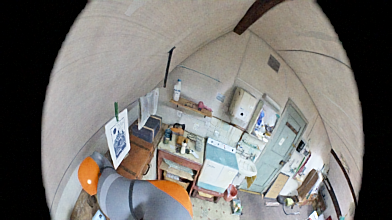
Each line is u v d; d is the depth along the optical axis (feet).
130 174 2.430
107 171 0.770
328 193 6.804
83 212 1.145
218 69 4.164
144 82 2.772
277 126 5.148
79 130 0.880
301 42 1.275
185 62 4.082
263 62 3.676
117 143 1.206
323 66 0.990
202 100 4.946
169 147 4.411
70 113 0.444
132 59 1.195
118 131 1.177
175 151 4.381
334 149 4.271
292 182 7.763
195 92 4.771
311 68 1.781
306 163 6.167
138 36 0.832
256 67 3.869
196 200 6.178
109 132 0.970
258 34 2.903
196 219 5.309
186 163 4.563
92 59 0.413
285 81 3.852
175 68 4.225
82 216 1.046
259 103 4.619
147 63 1.809
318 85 2.052
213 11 1.254
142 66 1.736
